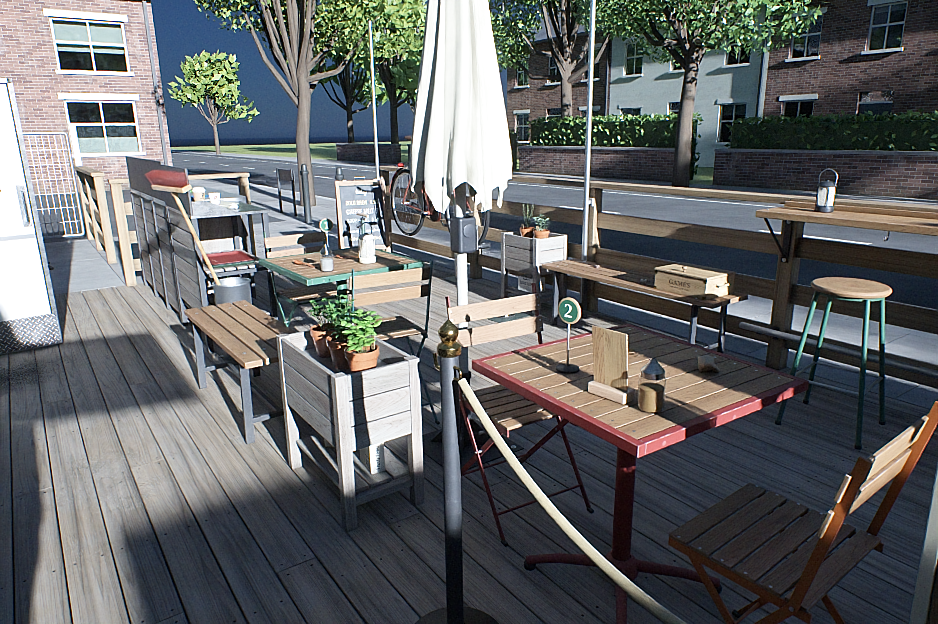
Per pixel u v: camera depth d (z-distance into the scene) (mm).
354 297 3009
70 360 4290
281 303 5656
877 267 3406
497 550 2283
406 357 2424
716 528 1623
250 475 2809
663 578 2129
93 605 2044
